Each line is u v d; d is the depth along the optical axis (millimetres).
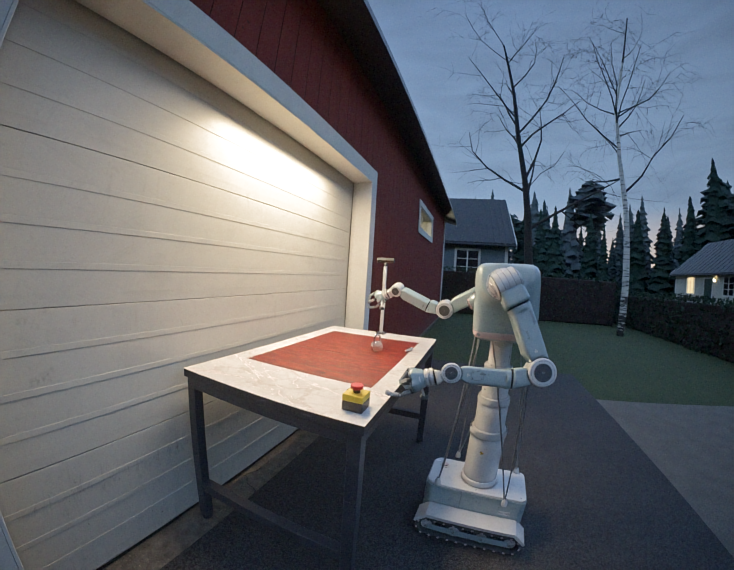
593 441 1860
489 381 888
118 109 801
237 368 1184
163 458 1046
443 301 1597
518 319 903
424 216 5573
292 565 952
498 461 1188
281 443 1884
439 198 6329
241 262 1472
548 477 1514
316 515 1258
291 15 1334
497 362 1196
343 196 2511
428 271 6064
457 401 2750
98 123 750
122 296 908
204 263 1252
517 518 1063
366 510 1315
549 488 1411
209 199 1243
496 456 1174
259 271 1605
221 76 1089
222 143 1265
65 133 662
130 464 903
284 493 1394
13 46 462
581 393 2843
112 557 766
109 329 864
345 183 2525
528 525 1153
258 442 1646
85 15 608
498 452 1177
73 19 581
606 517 1104
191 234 1173
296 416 889
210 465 1290
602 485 1356
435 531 1158
